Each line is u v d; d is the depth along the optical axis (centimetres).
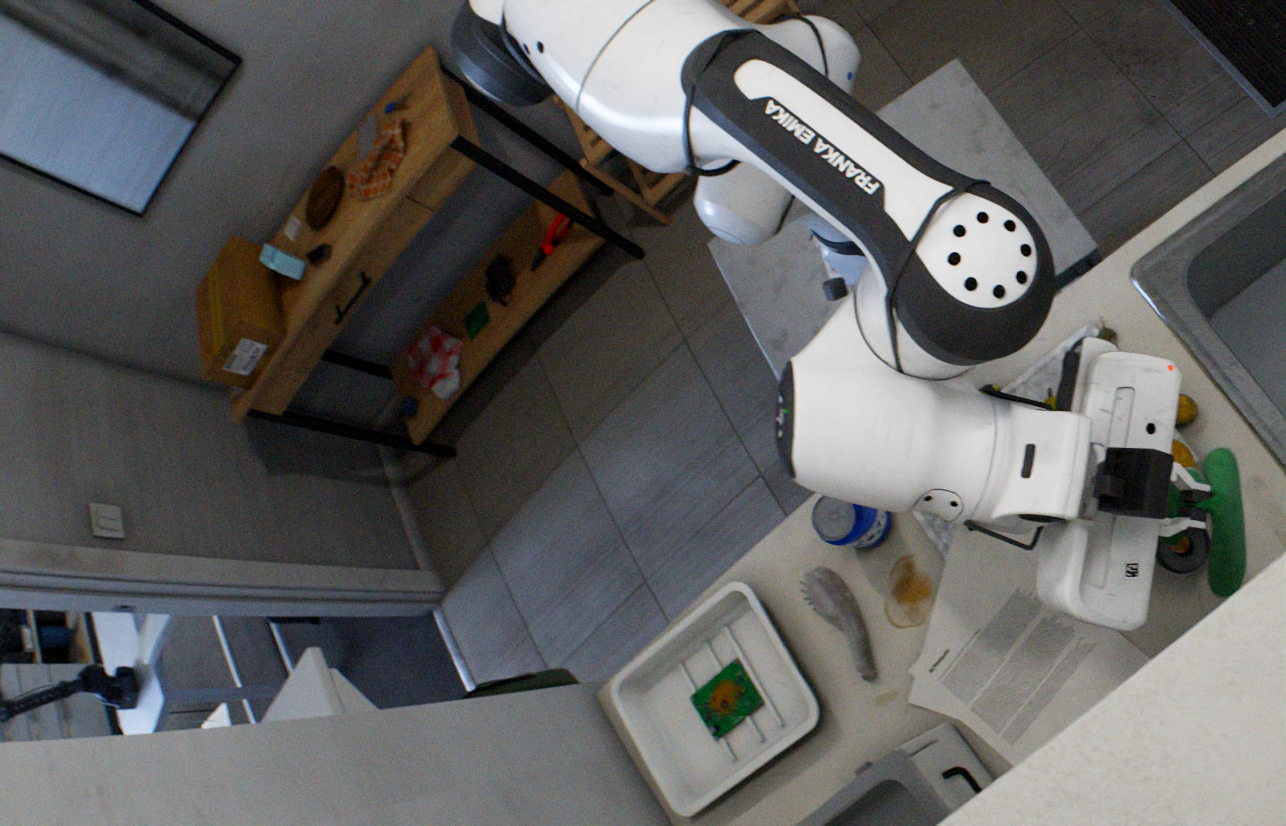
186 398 117.4
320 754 51.4
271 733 46.7
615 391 198.1
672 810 98.1
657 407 197.5
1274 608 49.5
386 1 112.3
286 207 121.8
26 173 53.1
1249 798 47.9
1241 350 133.0
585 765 89.6
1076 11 213.3
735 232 74.9
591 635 188.8
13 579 53.8
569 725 91.5
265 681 183.0
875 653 101.7
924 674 101.1
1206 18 212.2
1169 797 47.9
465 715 74.5
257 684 182.7
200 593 105.0
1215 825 47.7
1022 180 112.5
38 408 68.5
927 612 102.5
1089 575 58.5
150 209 87.4
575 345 200.0
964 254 43.1
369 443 186.1
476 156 135.4
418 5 119.7
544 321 201.1
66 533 70.1
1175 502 69.1
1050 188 112.3
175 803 32.6
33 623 139.4
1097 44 211.8
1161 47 211.4
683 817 98.0
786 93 40.5
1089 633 102.2
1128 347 107.3
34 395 67.8
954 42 212.0
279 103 104.5
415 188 127.4
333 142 123.3
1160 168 206.3
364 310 162.4
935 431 49.8
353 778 54.0
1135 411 61.0
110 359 93.3
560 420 197.0
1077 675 101.4
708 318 201.1
